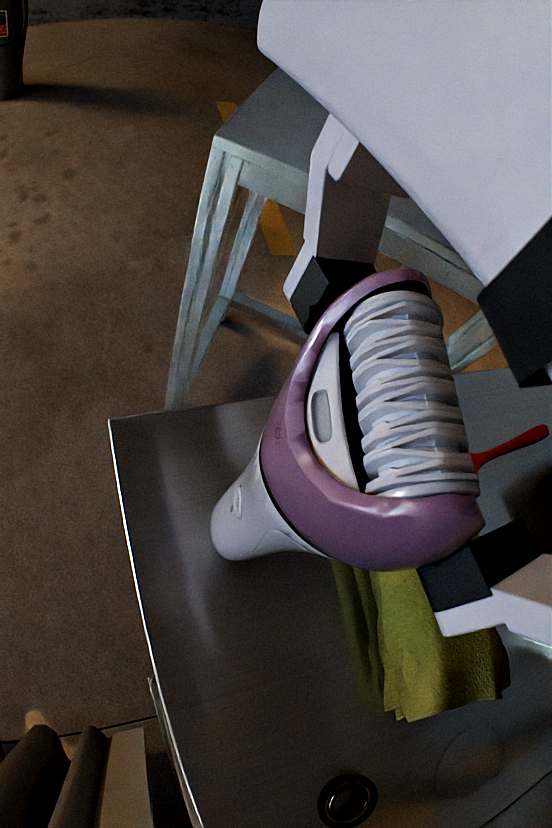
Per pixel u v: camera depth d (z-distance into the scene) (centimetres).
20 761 53.5
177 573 20.6
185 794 35.8
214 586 20.9
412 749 20.1
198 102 185.9
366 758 19.3
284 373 137.5
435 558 6.7
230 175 46.0
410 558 6.7
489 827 18.2
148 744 87.2
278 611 21.3
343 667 21.1
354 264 9.9
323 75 6.8
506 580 6.3
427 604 19.3
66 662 89.5
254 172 45.0
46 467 105.4
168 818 80.1
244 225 100.1
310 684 20.3
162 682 18.4
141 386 121.7
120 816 42.2
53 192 139.7
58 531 100.5
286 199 47.1
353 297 8.0
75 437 110.6
